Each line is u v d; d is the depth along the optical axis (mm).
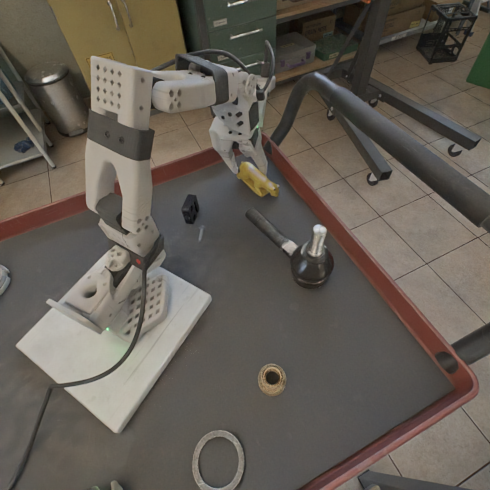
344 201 1519
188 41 2000
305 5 1767
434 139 1749
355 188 1565
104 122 252
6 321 384
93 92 248
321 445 289
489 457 901
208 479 279
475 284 1220
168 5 1619
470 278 1236
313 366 330
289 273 398
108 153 262
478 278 1234
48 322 363
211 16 1552
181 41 1773
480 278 1233
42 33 1767
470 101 1942
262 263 410
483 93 1984
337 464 282
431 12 2281
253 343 349
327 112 1909
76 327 357
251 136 412
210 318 369
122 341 344
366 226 1420
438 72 2168
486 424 948
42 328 359
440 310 1167
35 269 427
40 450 301
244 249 425
